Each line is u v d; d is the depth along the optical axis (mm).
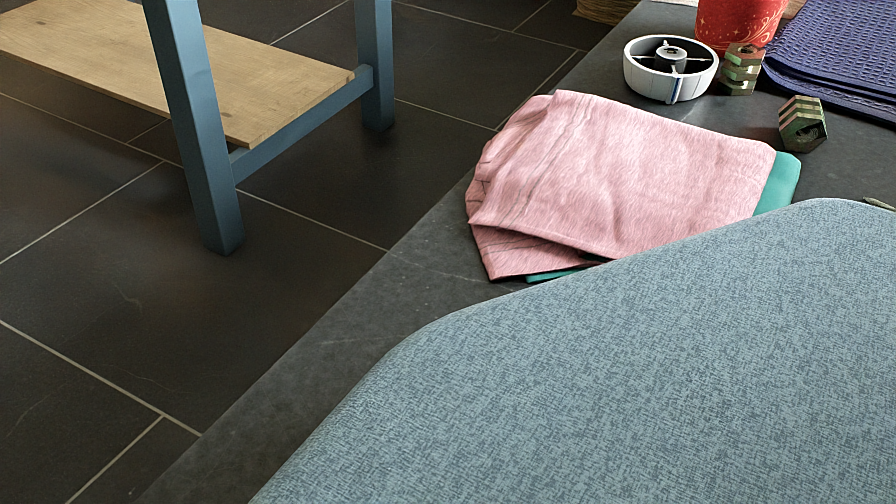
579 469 221
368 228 1850
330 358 319
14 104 2256
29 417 1419
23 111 2228
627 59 485
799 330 264
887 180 423
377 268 362
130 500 1294
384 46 2034
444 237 380
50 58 2011
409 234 382
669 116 472
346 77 1967
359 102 2304
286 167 2039
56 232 1820
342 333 330
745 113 476
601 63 524
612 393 242
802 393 243
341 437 227
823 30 544
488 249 369
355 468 220
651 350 256
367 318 337
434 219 391
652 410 237
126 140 2124
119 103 2273
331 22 2722
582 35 2674
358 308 342
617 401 239
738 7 503
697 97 490
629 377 247
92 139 2124
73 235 1813
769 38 525
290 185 1978
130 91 1891
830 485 219
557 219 373
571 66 2499
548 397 240
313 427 293
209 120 1564
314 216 1882
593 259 366
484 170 407
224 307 1640
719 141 414
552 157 405
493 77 2435
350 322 335
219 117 1586
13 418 1417
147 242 1798
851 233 305
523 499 213
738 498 215
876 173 428
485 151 433
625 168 398
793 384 246
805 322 267
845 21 555
